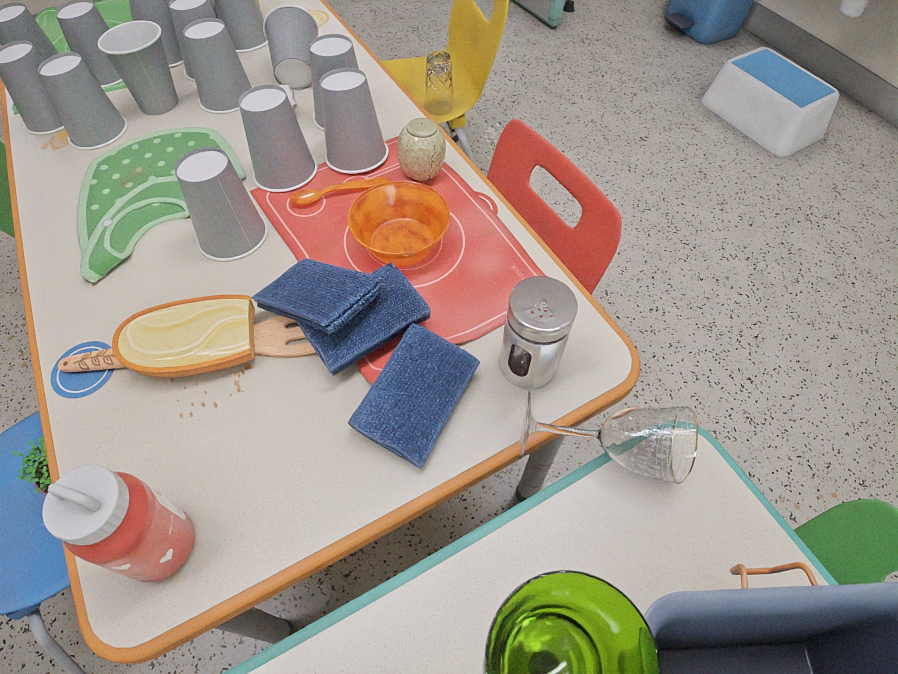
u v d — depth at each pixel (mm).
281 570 471
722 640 396
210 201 599
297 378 576
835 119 1683
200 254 670
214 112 826
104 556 380
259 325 600
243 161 766
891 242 1387
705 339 1209
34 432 763
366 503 505
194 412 553
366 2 2036
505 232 693
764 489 1022
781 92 1510
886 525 496
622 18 1999
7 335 1190
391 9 2006
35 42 823
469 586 467
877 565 516
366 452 532
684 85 1760
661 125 1636
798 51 1848
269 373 579
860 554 527
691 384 1146
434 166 708
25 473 644
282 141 680
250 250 669
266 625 741
